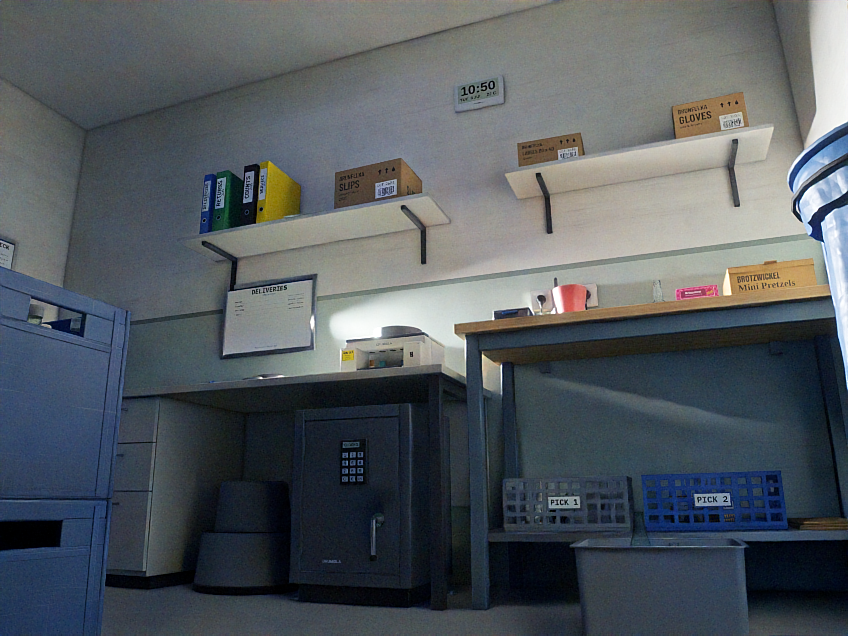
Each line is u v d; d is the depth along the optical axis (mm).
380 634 1612
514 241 2814
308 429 2252
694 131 2424
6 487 881
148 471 2454
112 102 3771
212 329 3291
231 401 2695
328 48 3352
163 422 2543
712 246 2508
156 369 3361
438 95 3144
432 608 1957
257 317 3199
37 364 950
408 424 2121
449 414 2697
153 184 3706
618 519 2392
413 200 2715
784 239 2418
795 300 1824
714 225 2525
